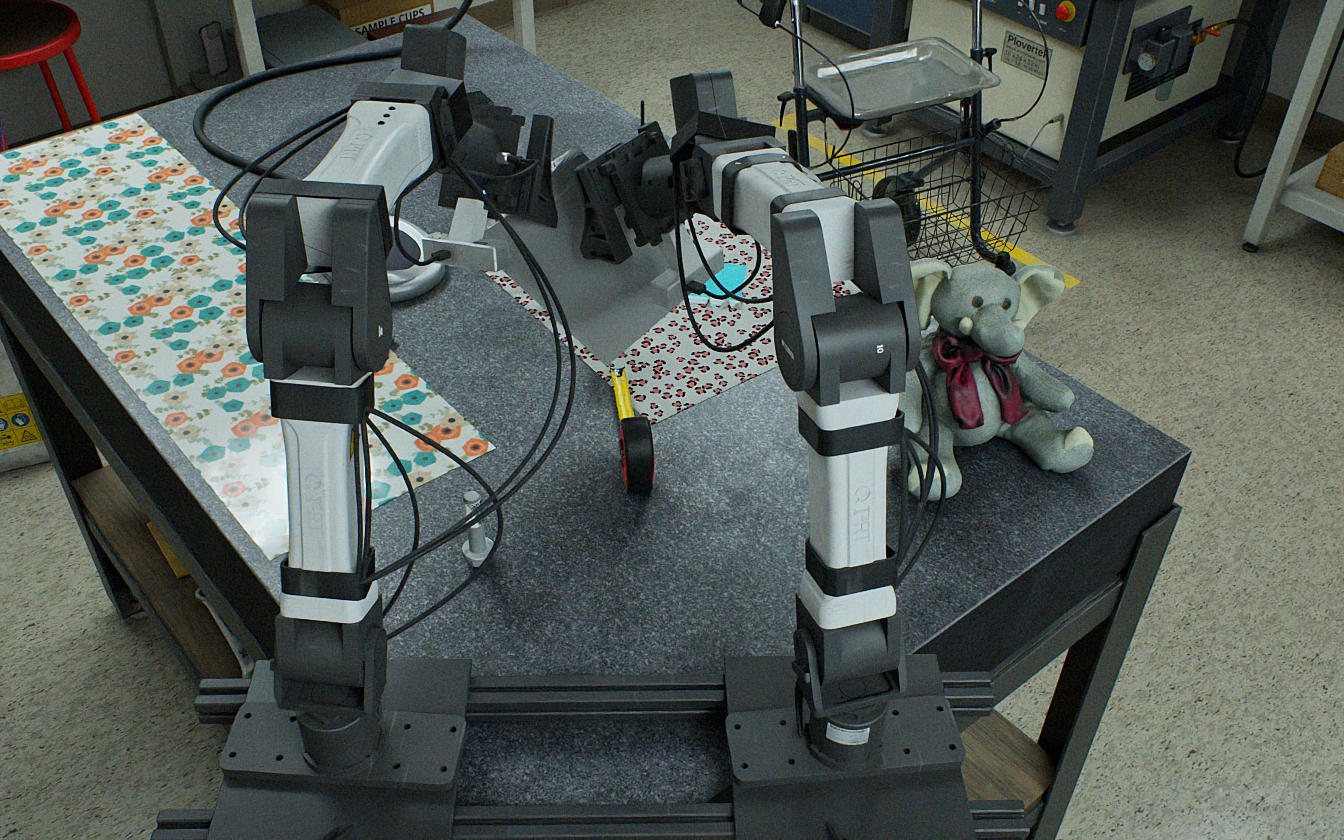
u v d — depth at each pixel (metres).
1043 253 3.521
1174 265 3.484
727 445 1.455
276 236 0.914
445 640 1.239
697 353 1.581
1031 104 3.538
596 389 1.527
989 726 1.931
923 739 1.104
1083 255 3.516
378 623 1.053
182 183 1.868
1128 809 2.218
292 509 0.977
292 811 1.055
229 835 1.038
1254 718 2.365
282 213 0.911
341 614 0.999
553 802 1.107
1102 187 3.789
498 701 1.149
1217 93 3.962
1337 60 3.835
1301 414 3.019
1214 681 2.428
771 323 1.043
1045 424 1.428
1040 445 1.413
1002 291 1.374
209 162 1.916
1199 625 2.531
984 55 2.922
